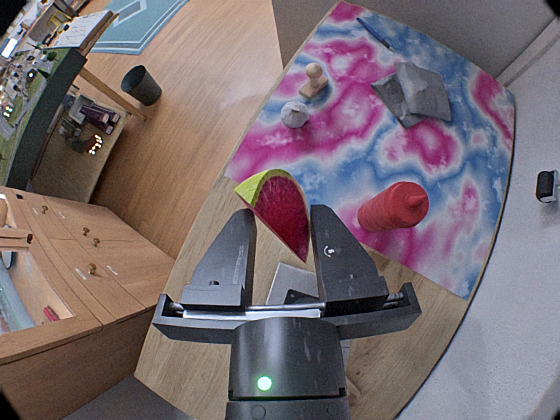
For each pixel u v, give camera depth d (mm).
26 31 1153
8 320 370
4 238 354
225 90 1391
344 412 75
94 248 769
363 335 125
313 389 77
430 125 405
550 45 199
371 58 430
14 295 486
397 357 371
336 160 415
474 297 376
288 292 385
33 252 445
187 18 1523
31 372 199
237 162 430
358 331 119
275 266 408
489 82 402
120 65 1540
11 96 651
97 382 461
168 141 1391
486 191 383
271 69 1380
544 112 275
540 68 271
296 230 175
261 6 1463
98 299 530
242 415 71
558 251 194
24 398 152
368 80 425
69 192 1250
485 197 382
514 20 265
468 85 406
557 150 232
